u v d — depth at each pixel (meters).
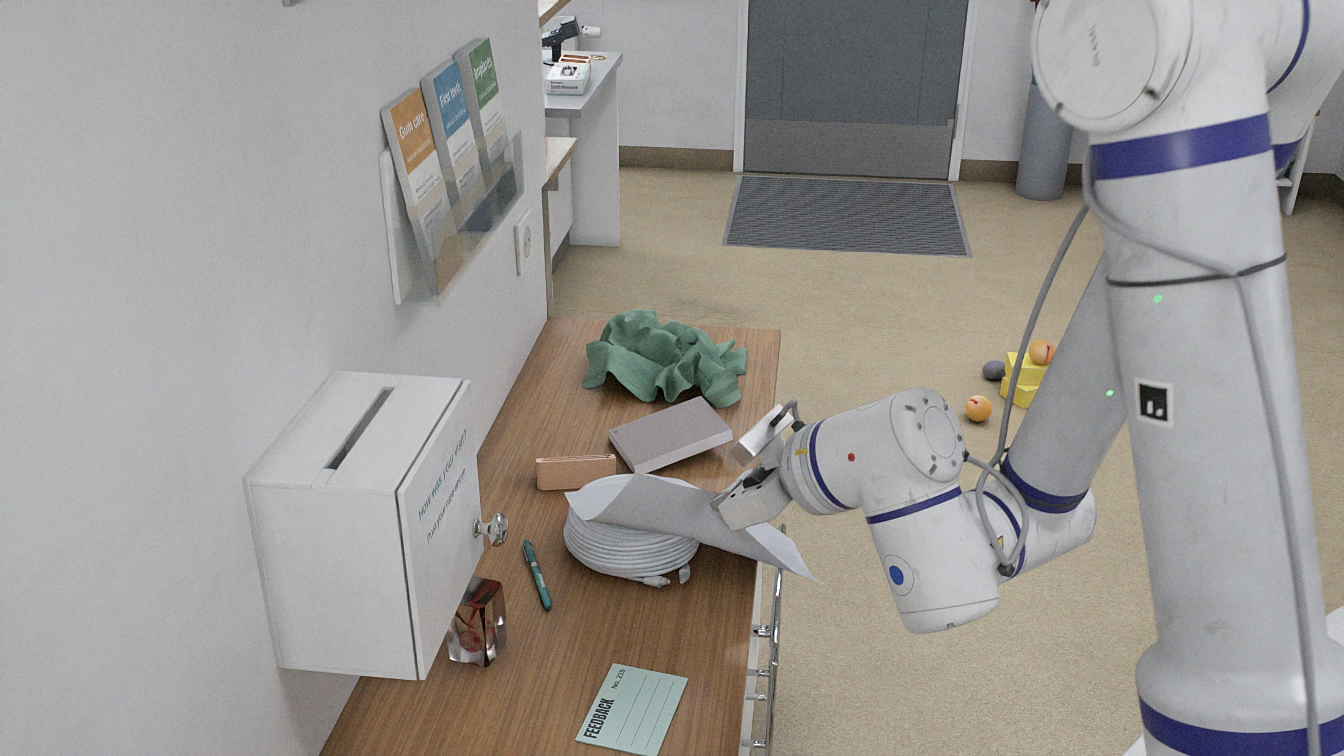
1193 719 0.870
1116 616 2.644
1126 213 0.834
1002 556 1.183
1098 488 3.110
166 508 0.871
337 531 0.997
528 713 1.238
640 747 1.193
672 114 5.424
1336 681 0.854
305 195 1.076
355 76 1.175
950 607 1.162
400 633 1.039
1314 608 0.859
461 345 1.596
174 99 0.848
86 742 0.789
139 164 0.809
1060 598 2.700
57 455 0.739
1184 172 0.802
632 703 1.249
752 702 2.157
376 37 1.224
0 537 0.691
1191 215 0.806
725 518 1.309
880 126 5.317
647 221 4.902
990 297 4.217
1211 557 0.852
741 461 1.286
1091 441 1.141
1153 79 0.773
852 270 4.437
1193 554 0.859
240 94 0.944
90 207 0.757
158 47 0.824
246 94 0.954
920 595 1.172
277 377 1.042
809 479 1.239
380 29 1.234
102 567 0.795
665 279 4.354
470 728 1.219
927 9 5.069
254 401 1.001
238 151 0.947
